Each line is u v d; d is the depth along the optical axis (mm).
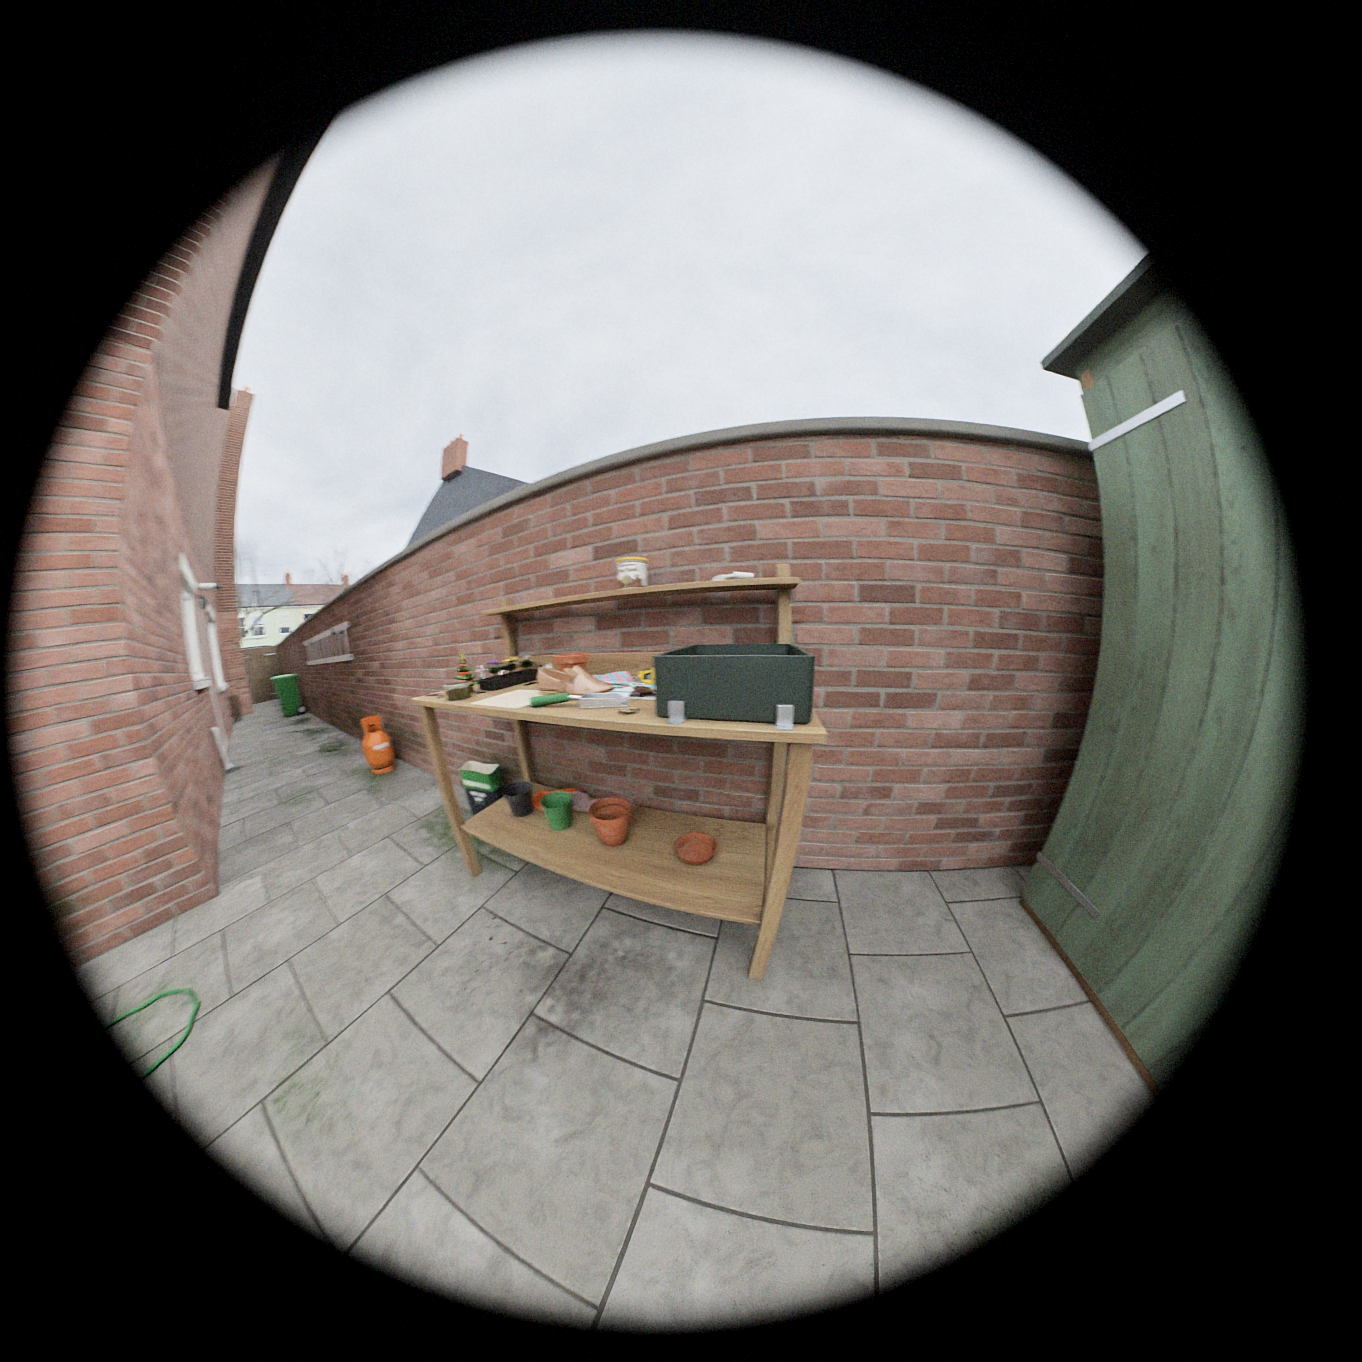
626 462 1004
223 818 906
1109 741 357
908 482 698
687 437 895
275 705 4824
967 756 774
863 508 776
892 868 934
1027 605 609
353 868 934
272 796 1305
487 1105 283
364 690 2333
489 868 1120
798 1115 269
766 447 840
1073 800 451
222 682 2802
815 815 1025
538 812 1159
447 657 1622
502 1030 474
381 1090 232
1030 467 497
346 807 1397
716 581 851
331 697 2995
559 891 1028
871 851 961
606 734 1285
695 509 977
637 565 954
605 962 728
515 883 1049
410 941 679
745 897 701
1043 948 375
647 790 1268
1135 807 249
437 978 579
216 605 3011
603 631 1197
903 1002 448
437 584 1549
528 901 961
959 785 797
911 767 865
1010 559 608
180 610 871
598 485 1079
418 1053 351
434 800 1639
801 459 812
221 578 3056
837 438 749
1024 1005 275
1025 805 687
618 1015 556
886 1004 461
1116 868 257
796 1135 229
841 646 897
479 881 1033
